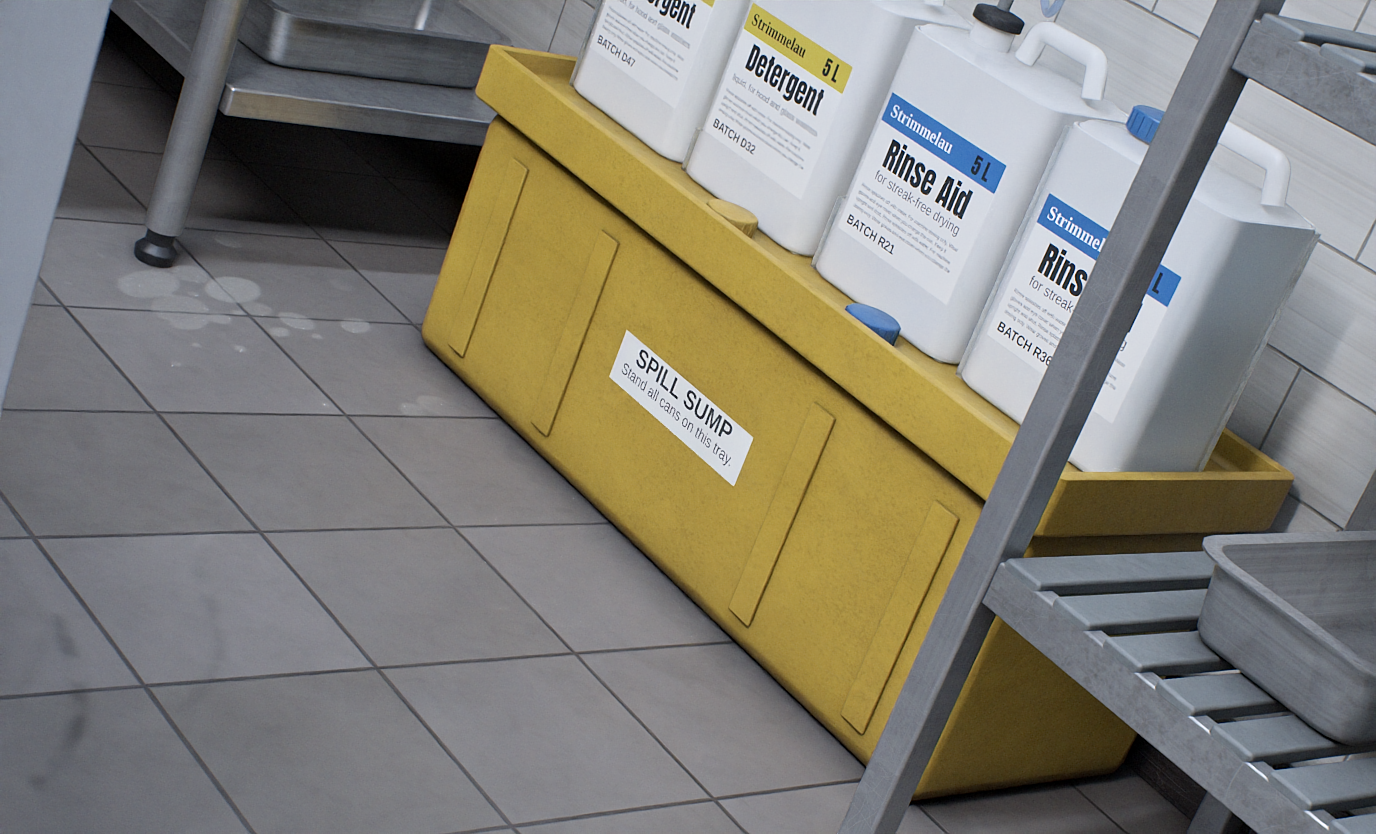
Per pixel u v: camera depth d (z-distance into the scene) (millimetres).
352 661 1801
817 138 2092
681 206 2084
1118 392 1839
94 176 2516
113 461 1955
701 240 2064
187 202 2340
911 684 1655
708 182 2200
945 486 1866
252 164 2727
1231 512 1936
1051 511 1777
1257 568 1615
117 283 2285
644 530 2139
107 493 1903
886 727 1673
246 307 2344
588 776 1773
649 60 2265
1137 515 1852
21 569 1754
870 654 1918
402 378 2324
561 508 2184
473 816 1670
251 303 2358
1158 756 2099
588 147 2183
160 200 2329
